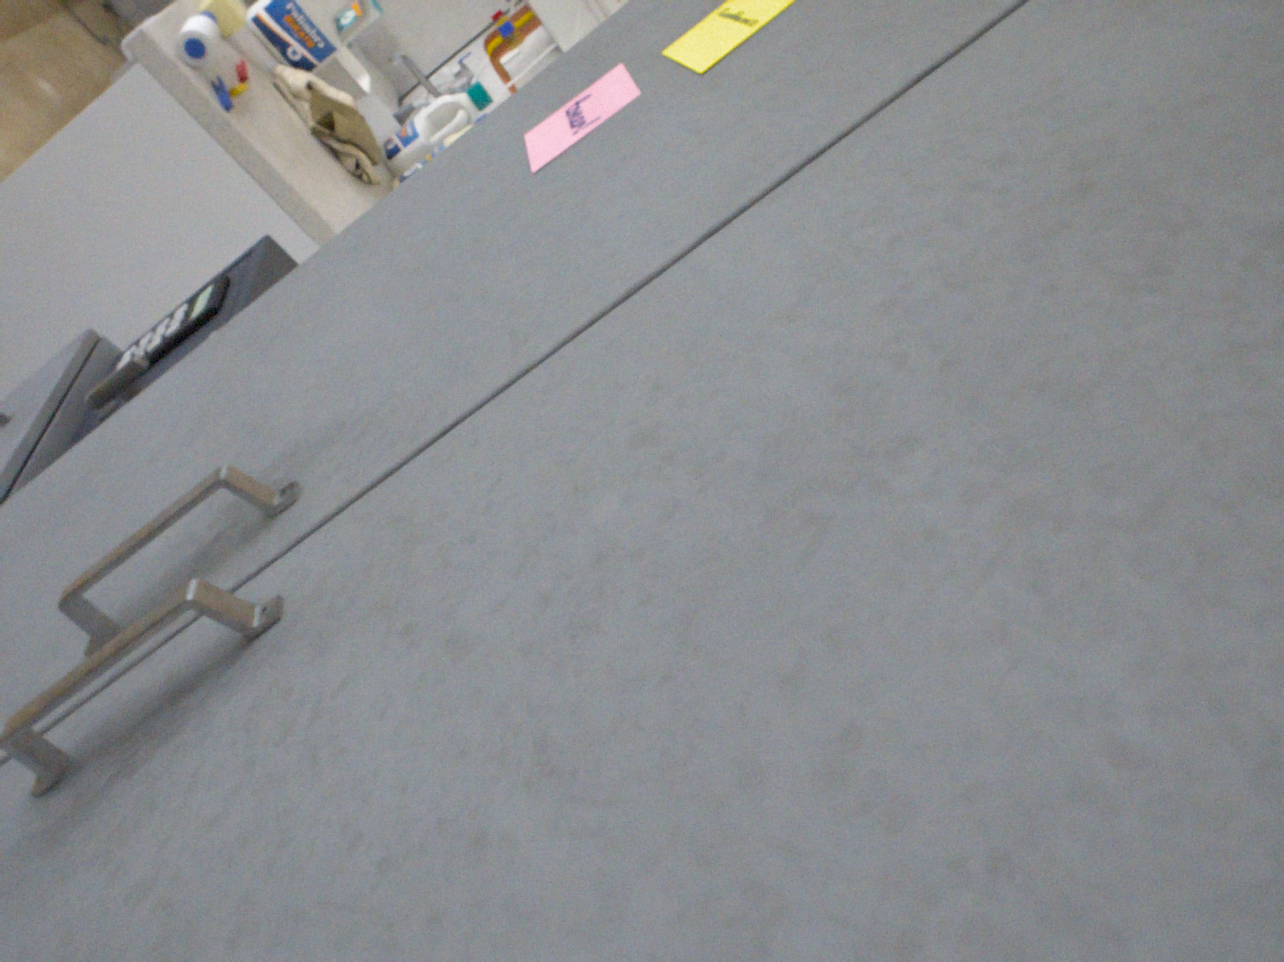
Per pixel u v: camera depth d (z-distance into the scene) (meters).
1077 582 0.188
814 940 0.171
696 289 0.353
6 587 0.620
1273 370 0.193
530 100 0.668
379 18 3.307
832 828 0.183
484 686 0.272
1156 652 0.170
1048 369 0.228
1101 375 0.218
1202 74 0.267
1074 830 0.158
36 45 3.193
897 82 0.370
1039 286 0.249
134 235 1.480
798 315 0.304
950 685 0.189
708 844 0.197
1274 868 0.139
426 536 0.348
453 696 0.277
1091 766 0.163
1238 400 0.193
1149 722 0.163
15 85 2.901
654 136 0.482
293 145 1.636
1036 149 0.289
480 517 0.335
